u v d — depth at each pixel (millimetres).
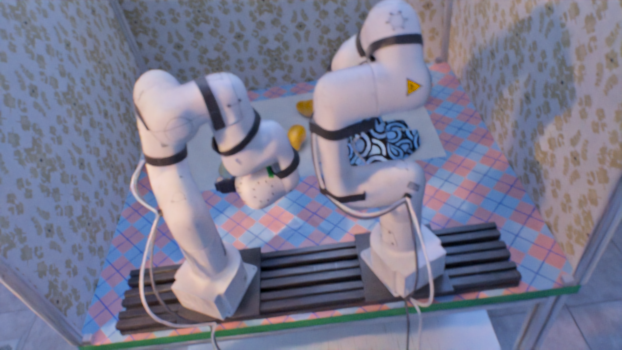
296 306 911
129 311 958
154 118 644
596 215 809
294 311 926
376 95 619
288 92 1591
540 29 910
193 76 1585
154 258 1111
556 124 902
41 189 919
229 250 937
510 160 1155
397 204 736
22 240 842
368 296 892
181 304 944
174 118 646
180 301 925
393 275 852
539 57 931
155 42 1489
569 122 853
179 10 1418
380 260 873
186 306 920
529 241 983
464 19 1341
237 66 1567
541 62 926
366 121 654
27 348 1940
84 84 1151
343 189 726
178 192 787
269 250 1075
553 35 865
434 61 1594
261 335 985
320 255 992
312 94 1556
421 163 1218
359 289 921
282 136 780
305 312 930
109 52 1321
